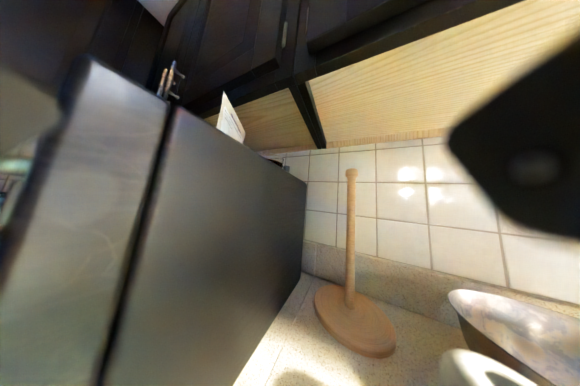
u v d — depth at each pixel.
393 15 0.154
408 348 0.213
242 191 0.147
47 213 0.051
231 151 0.132
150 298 0.079
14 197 0.052
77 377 0.058
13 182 0.052
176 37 0.517
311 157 0.495
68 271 0.056
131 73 0.629
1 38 0.386
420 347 0.217
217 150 0.118
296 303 0.285
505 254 0.260
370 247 0.362
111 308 0.066
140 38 0.654
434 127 0.335
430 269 0.304
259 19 0.255
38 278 0.050
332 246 0.407
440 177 0.323
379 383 0.166
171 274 0.088
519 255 0.253
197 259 0.104
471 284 0.263
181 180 0.092
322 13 0.183
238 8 0.310
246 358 0.159
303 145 0.514
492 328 0.197
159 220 0.082
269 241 0.202
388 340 0.211
